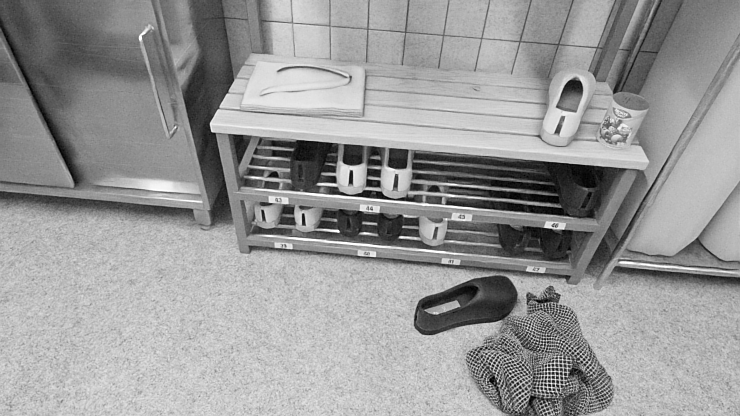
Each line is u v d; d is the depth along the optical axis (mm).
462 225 1555
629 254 1351
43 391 1111
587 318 1321
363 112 1172
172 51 1060
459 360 1214
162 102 1178
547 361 1081
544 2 1265
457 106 1211
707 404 1161
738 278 1448
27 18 1060
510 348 1120
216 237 1471
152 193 1379
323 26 1359
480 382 1121
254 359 1191
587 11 1271
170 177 1343
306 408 1110
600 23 1289
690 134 1026
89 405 1093
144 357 1182
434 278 1396
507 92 1271
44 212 1513
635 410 1142
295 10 1333
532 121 1177
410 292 1357
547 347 1165
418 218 1454
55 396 1104
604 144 1118
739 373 1223
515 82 1311
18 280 1326
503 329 1214
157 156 1295
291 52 1418
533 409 1093
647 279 1429
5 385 1117
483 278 1285
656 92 1212
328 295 1337
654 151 1211
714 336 1298
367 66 1337
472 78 1316
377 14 1322
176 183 1356
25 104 1190
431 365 1201
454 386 1164
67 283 1327
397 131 1122
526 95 1264
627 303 1363
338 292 1346
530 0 1266
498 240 1515
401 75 1310
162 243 1444
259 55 1355
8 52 1100
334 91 1201
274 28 1373
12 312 1254
